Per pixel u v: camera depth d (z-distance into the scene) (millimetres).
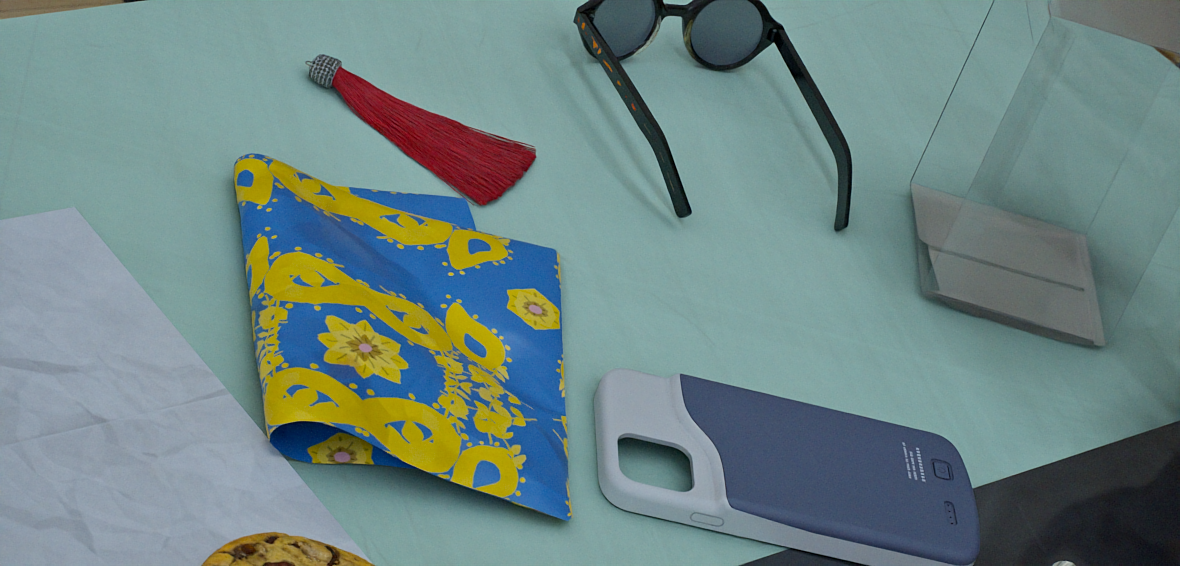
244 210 1269
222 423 1174
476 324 1264
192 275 1242
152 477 1137
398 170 1349
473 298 1274
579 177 1390
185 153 1309
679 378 1264
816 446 1255
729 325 1334
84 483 1123
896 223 1444
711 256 1372
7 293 1196
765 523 1213
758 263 1380
